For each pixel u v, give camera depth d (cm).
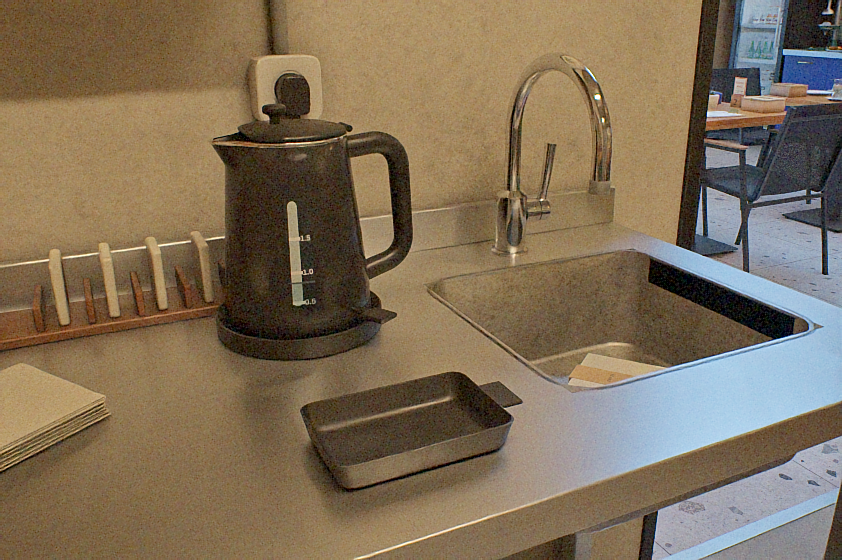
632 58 115.0
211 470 56.4
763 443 62.0
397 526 50.1
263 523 50.5
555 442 59.7
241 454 58.4
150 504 52.5
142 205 90.8
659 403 65.4
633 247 108.3
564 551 138.3
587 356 100.2
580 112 114.0
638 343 109.9
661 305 104.2
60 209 86.9
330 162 72.2
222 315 80.3
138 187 89.9
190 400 66.6
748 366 71.9
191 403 66.1
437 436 60.2
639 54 115.3
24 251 86.6
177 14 85.8
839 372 70.5
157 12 84.8
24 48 80.3
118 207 89.6
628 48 114.1
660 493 58.1
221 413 64.4
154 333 80.6
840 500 82.0
